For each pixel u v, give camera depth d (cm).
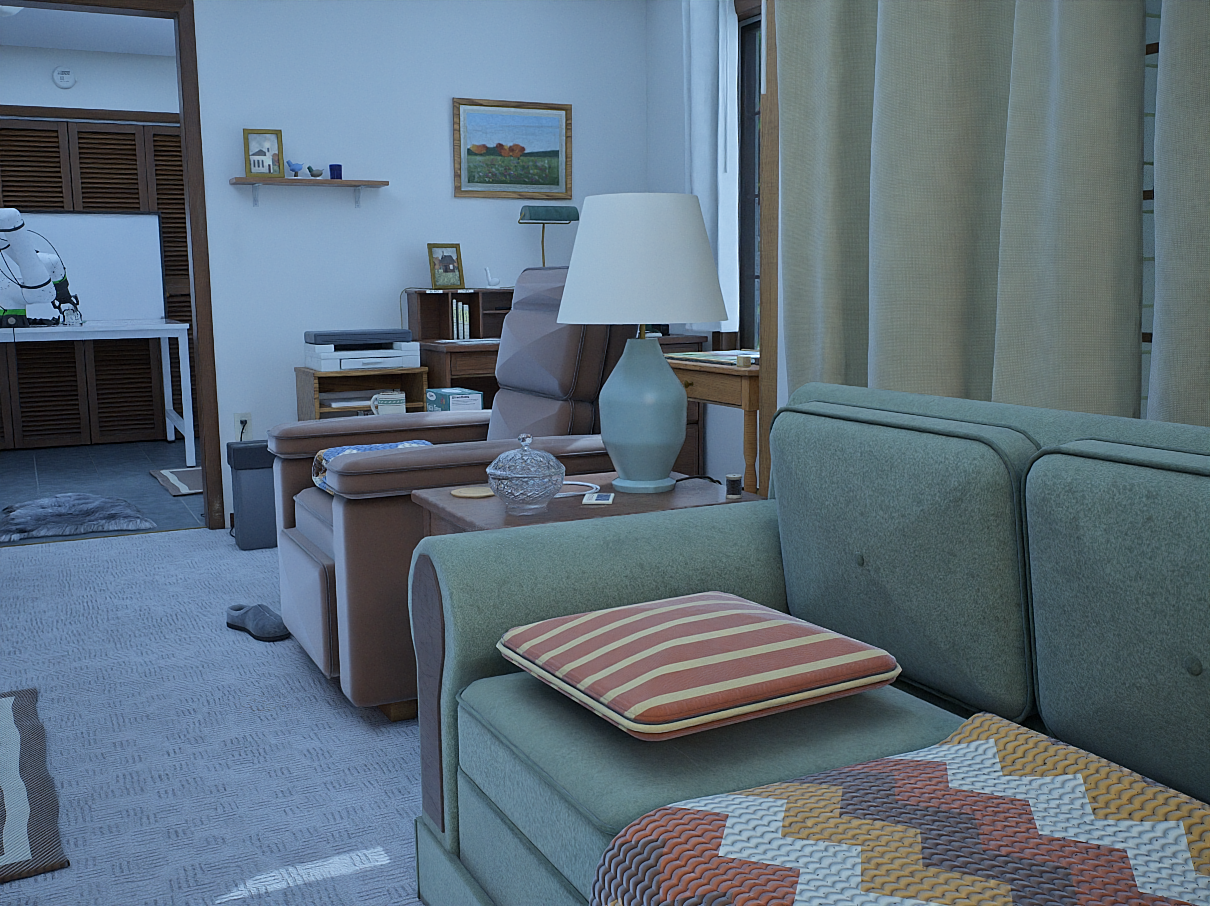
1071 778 122.5
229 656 323.6
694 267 223.8
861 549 166.3
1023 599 145.8
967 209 201.0
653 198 221.7
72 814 227.5
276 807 229.4
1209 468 118.7
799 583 185.3
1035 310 184.1
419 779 241.5
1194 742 122.9
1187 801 114.2
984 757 130.7
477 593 169.9
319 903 193.6
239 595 387.5
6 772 245.2
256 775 244.6
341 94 495.8
